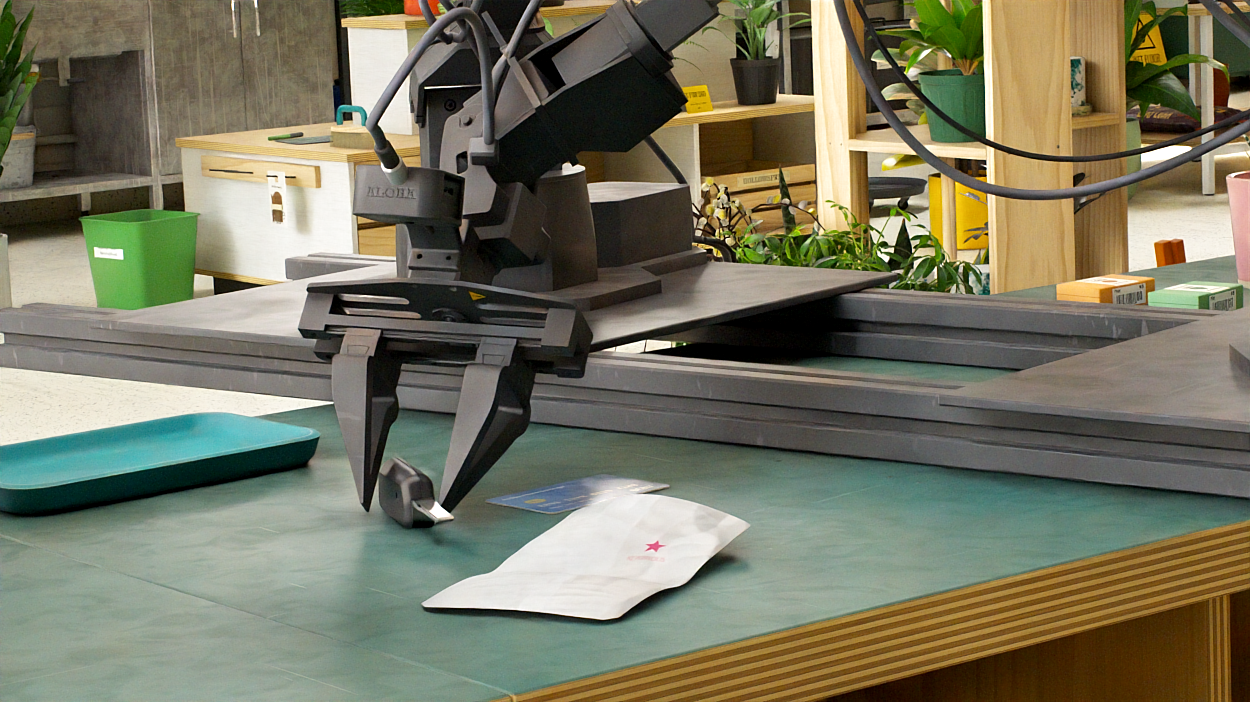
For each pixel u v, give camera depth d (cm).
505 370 162.4
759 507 163.7
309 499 170.7
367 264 235.9
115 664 137.3
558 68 170.6
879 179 1076.1
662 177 933.9
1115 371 172.1
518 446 183.2
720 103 956.5
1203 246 937.9
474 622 141.9
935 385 174.2
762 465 174.6
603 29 170.4
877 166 1202.9
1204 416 158.1
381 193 159.0
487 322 167.2
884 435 173.7
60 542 162.7
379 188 159.1
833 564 150.2
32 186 1082.6
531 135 169.8
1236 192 230.9
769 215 948.0
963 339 204.2
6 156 1074.2
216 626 143.3
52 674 136.1
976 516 159.3
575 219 207.9
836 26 566.8
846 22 169.4
